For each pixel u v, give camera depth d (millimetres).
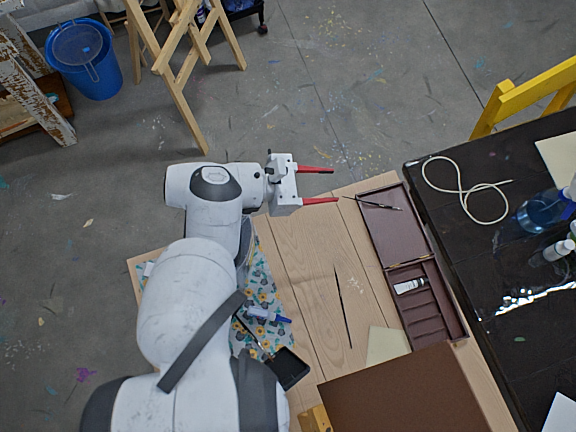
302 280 1205
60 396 1812
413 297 1184
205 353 496
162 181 2100
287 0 2421
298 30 2360
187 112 1890
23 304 1928
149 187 2091
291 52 2317
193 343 481
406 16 2382
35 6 2125
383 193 1275
